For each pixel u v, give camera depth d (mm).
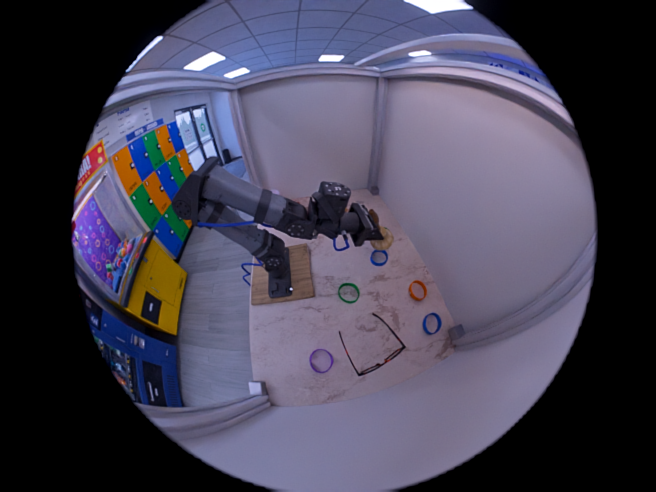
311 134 591
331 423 135
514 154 134
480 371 111
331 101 498
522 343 75
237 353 923
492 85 94
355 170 769
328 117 549
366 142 665
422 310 408
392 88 422
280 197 320
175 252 1441
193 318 1058
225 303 1233
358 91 478
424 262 522
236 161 3993
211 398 536
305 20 613
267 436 78
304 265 522
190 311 1102
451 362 235
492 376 74
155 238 1103
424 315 396
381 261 542
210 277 1417
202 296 1247
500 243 213
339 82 439
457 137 266
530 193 121
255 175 624
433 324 372
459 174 301
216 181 219
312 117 536
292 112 501
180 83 92
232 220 307
